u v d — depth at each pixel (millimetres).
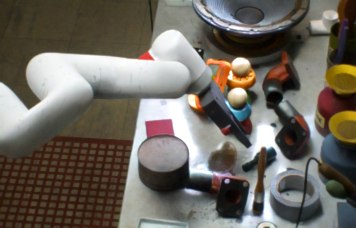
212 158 2037
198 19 2428
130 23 3877
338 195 1682
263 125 2118
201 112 2140
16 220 3052
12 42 3782
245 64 2102
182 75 1710
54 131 1533
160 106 2169
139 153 1959
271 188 1907
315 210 1908
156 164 1934
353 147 1899
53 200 3119
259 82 2233
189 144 2072
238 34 2171
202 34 2379
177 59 1774
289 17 2209
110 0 4004
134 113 3451
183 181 1969
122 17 3909
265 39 2302
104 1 3998
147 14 3925
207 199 1946
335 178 1700
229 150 2055
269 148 2013
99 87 1631
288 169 1954
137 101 3502
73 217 3060
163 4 2480
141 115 2146
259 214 1914
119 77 1649
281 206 1883
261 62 2281
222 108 1828
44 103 1500
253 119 2133
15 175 3212
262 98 2189
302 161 2030
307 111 2153
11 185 3173
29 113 1492
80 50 3740
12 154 1506
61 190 3153
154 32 2386
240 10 2328
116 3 3986
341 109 2015
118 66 1653
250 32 2165
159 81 1670
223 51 2285
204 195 1955
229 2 2332
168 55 1765
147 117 2140
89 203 3108
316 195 1891
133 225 1893
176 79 1699
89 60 1624
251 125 2096
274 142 2075
